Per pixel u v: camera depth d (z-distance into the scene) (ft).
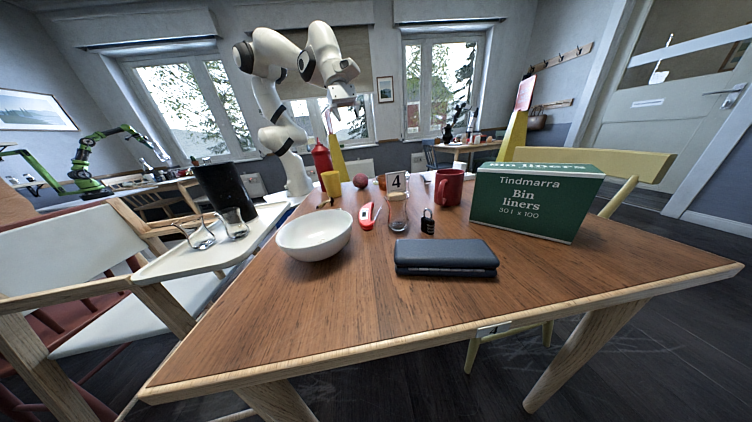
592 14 5.712
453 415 1.886
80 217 1.509
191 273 1.093
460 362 2.312
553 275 0.764
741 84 3.706
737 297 2.654
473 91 8.914
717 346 2.147
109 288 1.062
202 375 0.551
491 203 1.114
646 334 2.359
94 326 1.445
